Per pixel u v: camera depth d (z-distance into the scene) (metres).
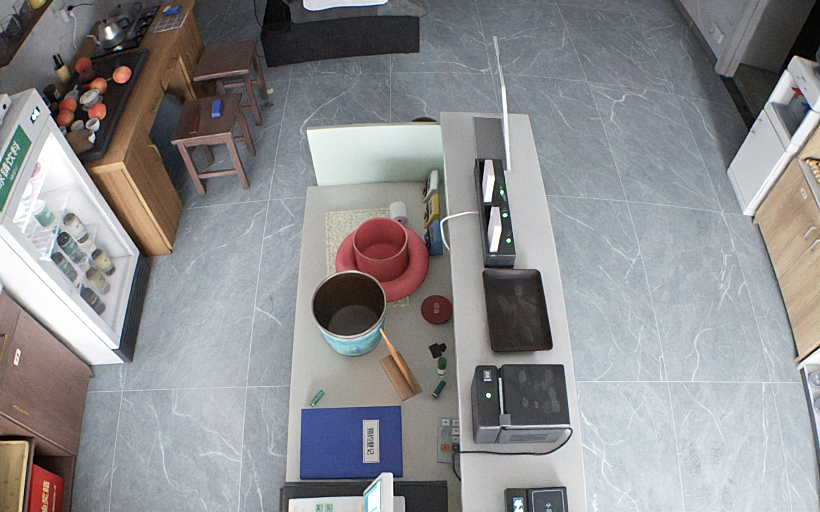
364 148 1.629
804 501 2.144
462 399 1.235
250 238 2.636
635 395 2.331
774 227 2.392
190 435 2.332
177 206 2.605
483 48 3.085
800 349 2.280
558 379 1.115
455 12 3.237
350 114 2.893
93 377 2.429
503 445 1.201
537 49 3.085
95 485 2.272
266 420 2.343
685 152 2.789
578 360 2.388
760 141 2.318
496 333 1.276
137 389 2.407
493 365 1.135
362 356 1.590
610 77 2.999
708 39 3.059
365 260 1.533
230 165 2.803
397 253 1.663
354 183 1.787
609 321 2.444
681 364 2.371
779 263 2.395
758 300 2.472
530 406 1.099
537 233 1.367
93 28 2.348
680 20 3.290
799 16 2.575
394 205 1.689
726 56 2.896
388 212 1.739
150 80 2.112
